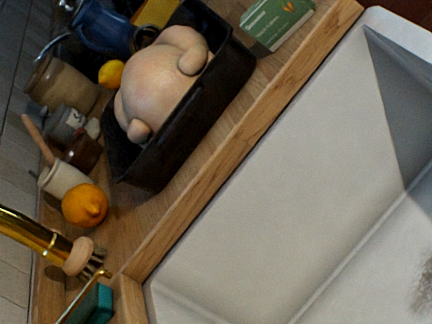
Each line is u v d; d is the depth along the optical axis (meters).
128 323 0.976
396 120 1.062
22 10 2.901
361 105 1.045
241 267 1.110
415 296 0.970
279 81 1.025
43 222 1.403
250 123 1.041
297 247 1.113
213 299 1.122
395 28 0.916
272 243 1.103
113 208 1.274
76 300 0.938
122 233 1.171
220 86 1.083
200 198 1.071
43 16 3.069
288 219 1.093
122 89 1.168
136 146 1.338
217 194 1.073
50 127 1.698
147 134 1.160
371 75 1.031
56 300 1.196
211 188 1.068
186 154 1.113
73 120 1.709
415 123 1.069
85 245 1.155
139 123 1.149
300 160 1.061
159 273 1.091
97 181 1.443
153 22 1.685
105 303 1.032
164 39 1.231
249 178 1.058
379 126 1.061
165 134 1.050
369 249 1.103
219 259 1.099
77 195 1.251
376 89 1.040
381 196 1.104
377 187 1.097
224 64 1.070
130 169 1.090
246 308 1.138
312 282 1.140
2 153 1.606
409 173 1.097
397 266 1.032
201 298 1.118
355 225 1.115
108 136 1.302
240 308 1.136
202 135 1.108
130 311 1.008
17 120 1.839
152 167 1.105
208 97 1.085
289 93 1.034
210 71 1.069
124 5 2.330
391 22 0.933
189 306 1.114
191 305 1.117
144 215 1.136
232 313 1.137
